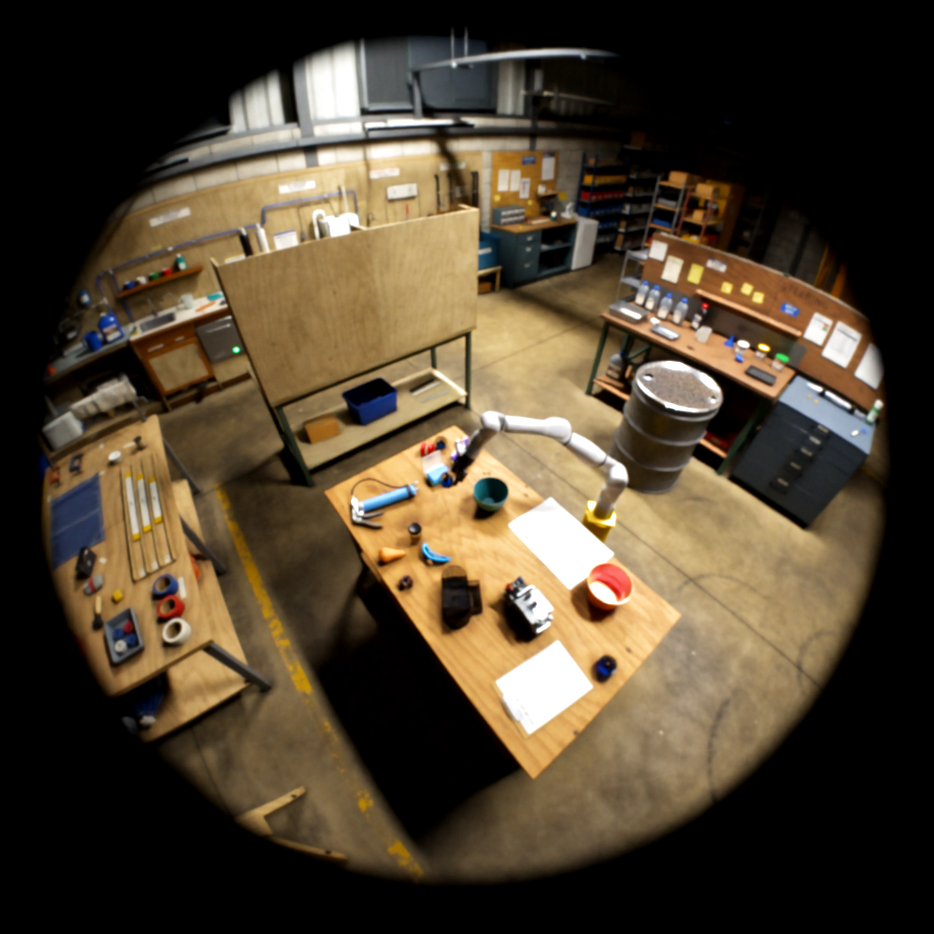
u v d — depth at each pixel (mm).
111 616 1468
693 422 2492
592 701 1294
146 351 3376
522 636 1474
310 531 2778
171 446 3457
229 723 1846
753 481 2917
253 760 1724
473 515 1899
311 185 3918
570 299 5853
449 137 4587
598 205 6969
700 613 2296
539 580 1647
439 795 1657
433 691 2016
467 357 3410
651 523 2813
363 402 3501
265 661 2106
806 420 2392
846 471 2270
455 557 1730
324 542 2710
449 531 1831
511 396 3984
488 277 6431
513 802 1631
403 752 1796
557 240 6538
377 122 3664
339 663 2116
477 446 1555
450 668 1389
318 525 2817
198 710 1717
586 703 1290
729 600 2347
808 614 2223
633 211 7167
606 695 1307
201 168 3196
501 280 6193
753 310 2812
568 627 1496
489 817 1585
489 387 4106
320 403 3913
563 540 1790
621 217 7374
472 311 3087
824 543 2616
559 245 6299
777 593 2356
